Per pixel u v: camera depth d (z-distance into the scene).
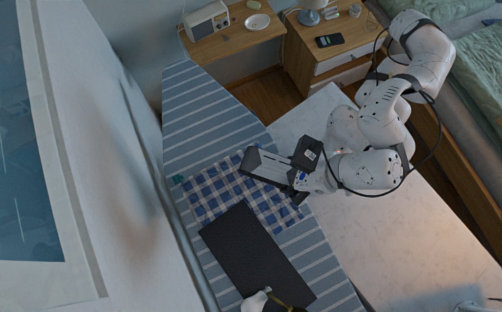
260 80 2.138
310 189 0.663
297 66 1.815
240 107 1.079
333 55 1.537
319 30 1.593
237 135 1.042
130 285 0.480
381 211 1.049
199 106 1.082
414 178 1.088
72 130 0.529
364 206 1.056
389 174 0.520
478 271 0.969
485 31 1.566
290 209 0.955
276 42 1.903
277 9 1.635
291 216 0.948
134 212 0.677
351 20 1.619
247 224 0.938
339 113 0.836
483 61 1.492
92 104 0.712
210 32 1.359
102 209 0.513
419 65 0.611
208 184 0.985
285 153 1.126
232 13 1.434
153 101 1.857
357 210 1.052
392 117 0.539
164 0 1.260
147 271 0.584
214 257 0.908
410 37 0.624
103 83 0.905
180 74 1.129
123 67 1.420
